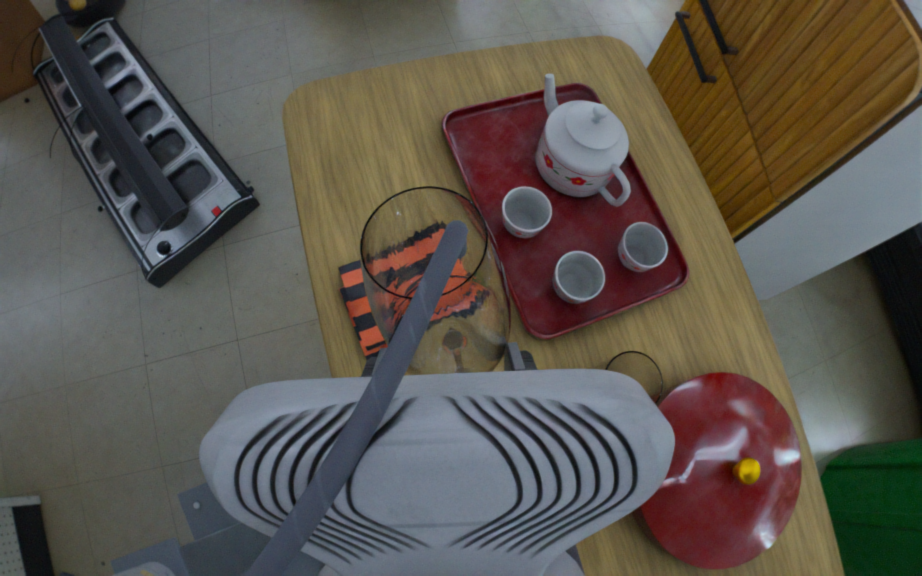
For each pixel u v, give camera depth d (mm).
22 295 1308
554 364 662
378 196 713
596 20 1862
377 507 83
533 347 667
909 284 1412
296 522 68
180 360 1314
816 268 1227
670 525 551
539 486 86
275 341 1360
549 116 679
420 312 88
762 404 605
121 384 1271
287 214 1480
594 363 667
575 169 661
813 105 667
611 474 83
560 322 675
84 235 1393
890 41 493
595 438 82
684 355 683
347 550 88
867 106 557
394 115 759
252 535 1032
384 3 1787
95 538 1125
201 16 1708
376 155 734
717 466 561
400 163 733
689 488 554
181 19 1698
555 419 85
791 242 1002
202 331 1346
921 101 498
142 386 1277
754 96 809
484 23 1794
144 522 1162
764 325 710
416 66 793
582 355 669
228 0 1743
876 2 499
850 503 1160
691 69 1014
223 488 81
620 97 814
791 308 1548
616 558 589
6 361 1238
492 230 707
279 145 1551
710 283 722
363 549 88
